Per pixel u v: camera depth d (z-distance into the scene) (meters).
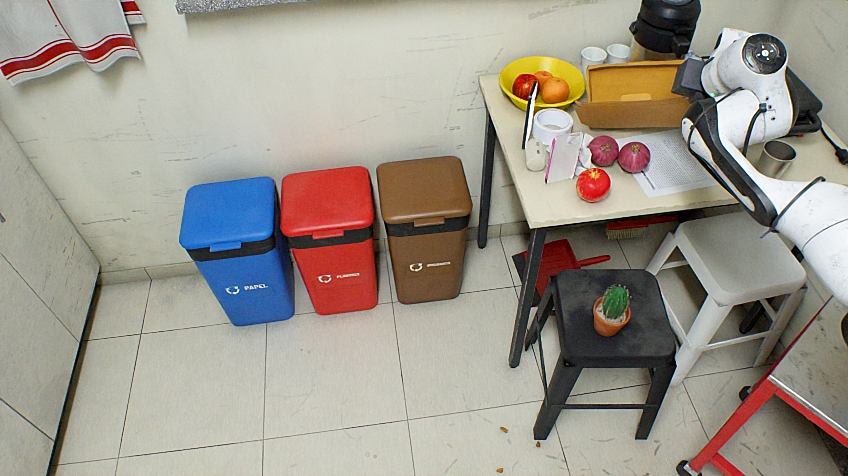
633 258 2.224
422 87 1.746
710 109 0.961
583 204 1.383
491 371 1.933
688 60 1.116
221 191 1.814
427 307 2.104
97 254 2.083
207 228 1.714
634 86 1.442
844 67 1.495
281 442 1.792
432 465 1.736
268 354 1.995
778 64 0.906
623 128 1.561
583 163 1.429
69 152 1.738
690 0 1.356
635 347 1.469
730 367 1.914
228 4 1.372
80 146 1.727
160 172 1.846
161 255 2.134
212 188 1.824
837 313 1.309
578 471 1.711
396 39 1.615
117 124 1.690
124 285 2.202
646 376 1.904
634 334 1.493
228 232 1.706
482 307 2.098
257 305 1.982
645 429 1.720
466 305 2.106
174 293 2.172
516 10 1.597
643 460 1.726
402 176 1.835
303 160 1.893
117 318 2.104
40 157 1.735
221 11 1.483
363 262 1.876
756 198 0.887
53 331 1.751
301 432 1.812
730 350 1.955
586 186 1.341
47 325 1.723
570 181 1.434
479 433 1.796
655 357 1.453
